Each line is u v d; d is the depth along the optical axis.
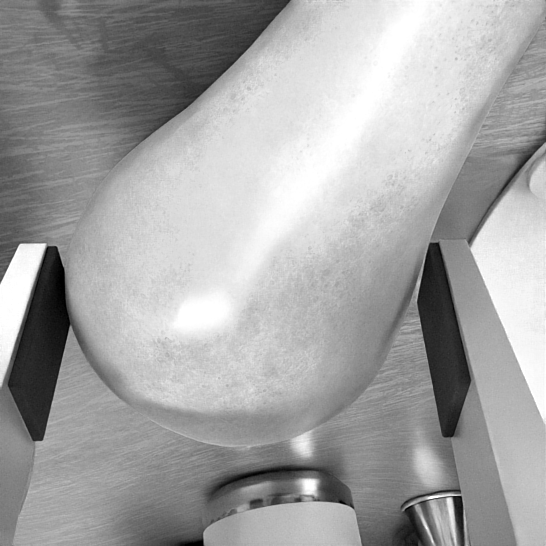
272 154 0.113
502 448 0.107
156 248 0.119
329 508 0.361
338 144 0.111
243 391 0.123
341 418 0.324
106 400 0.278
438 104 0.110
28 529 0.407
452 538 0.442
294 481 0.361
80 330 0.132
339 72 0.109
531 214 0.205
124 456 0.330
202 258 0.116
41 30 0.137
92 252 0.128
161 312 0.119
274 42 0.117
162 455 0.335
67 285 0.135
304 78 0.111
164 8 0.136
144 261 0.120
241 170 0.115
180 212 0.119
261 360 0.120
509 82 0.164
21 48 0.140
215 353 0.119
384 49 0.106
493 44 0.107
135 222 0.122
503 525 0.103
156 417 0.133
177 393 0.124
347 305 0.122
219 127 0.119
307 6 0.113
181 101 0.156
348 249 0.117
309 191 0.113
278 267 0.116
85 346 0.133
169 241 0.119
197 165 0.119
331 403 0.134
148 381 0.125
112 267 0.124
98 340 0.128
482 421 0.112
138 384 0.126
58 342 0.140
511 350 0.120
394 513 0.481
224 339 0.118
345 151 0.111
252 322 0.117
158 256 0.119
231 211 0.115
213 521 0.368
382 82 0.108
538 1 0.106
